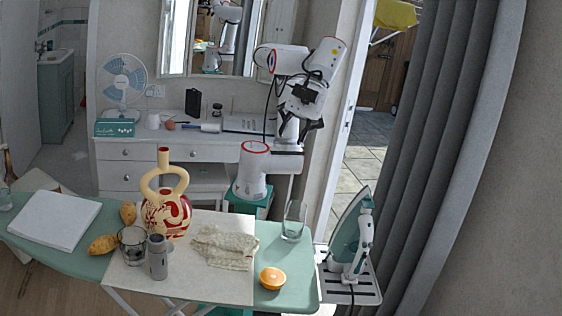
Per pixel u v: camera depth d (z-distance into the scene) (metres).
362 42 1.972
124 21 2.110
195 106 2.322
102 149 1.946
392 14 2.990
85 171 2.921
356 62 2.003
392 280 1.129
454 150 0.946
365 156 4.128
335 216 2.969
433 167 0.967
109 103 2.309
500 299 0.871
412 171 1.053
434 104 0.967
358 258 0.984
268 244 1.137
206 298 0.896
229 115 2.489
